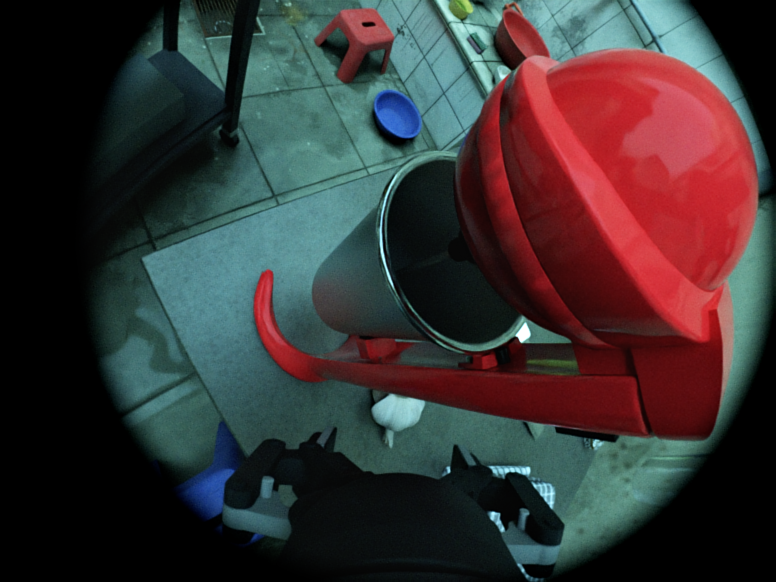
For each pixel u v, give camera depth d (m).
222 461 0.615
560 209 0.054
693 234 0.051
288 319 0.301
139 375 0.715
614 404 0.078
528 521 0.118
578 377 0.086
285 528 0.098
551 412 0.095
